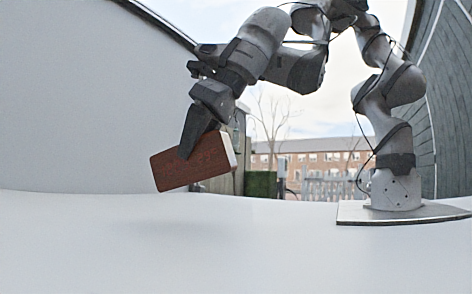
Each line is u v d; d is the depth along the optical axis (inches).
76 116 16.06
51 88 12.02
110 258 5.11
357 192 123.83
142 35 23.77
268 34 10.88
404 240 7.40
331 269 5.94
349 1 14.59
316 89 13.90
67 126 14.96
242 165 153.14
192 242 8.76
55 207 8.59
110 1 16.09
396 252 6.25
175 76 31.93
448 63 29.40
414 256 5.33
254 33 10.72
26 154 9.55
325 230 11.43
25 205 5.99
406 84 13.14
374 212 13.96
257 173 147.51
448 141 38.15
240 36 10.72
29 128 9.81
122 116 22.73
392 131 14.61
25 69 7.58
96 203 13.69
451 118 34.84
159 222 11.69
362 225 11.59
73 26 12.24
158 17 24.42
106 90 19.83
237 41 10.47
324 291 4.50
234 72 11.03
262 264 6.76
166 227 10.78
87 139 17.78
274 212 18.35
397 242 7.38
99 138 19.47
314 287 4.82
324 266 6.28
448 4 16.52
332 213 17.08
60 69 12.62
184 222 12.59
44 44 9.09
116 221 9.93
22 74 7.36
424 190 58.42
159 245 7.65
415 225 9.45
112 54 19.60
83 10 12.57
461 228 6.11
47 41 9.36
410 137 14.09
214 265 6.43
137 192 24.96
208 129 12.98
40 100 10.83
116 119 21.84
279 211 18.91
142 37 23.87
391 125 14.81
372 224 11.24
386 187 14.73
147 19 23.82
